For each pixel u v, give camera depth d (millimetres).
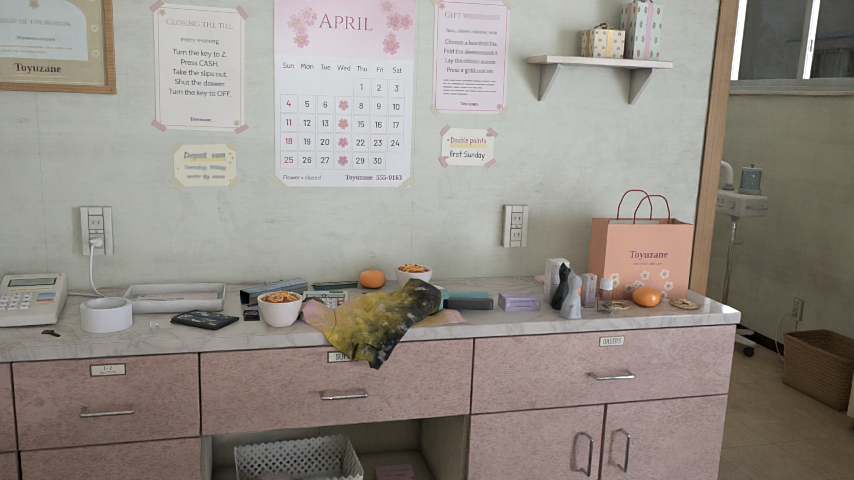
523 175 2056
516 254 2100
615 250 1868
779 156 4215
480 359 1669
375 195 1959
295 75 1843
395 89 1914
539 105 2027
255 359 1535
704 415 1864
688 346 1808
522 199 2070
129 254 1829
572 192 2105
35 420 1446
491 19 1941
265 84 1830
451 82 1948
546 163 2067
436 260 2041
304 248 1939
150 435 1510
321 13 1828
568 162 2083
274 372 1551
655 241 1884
